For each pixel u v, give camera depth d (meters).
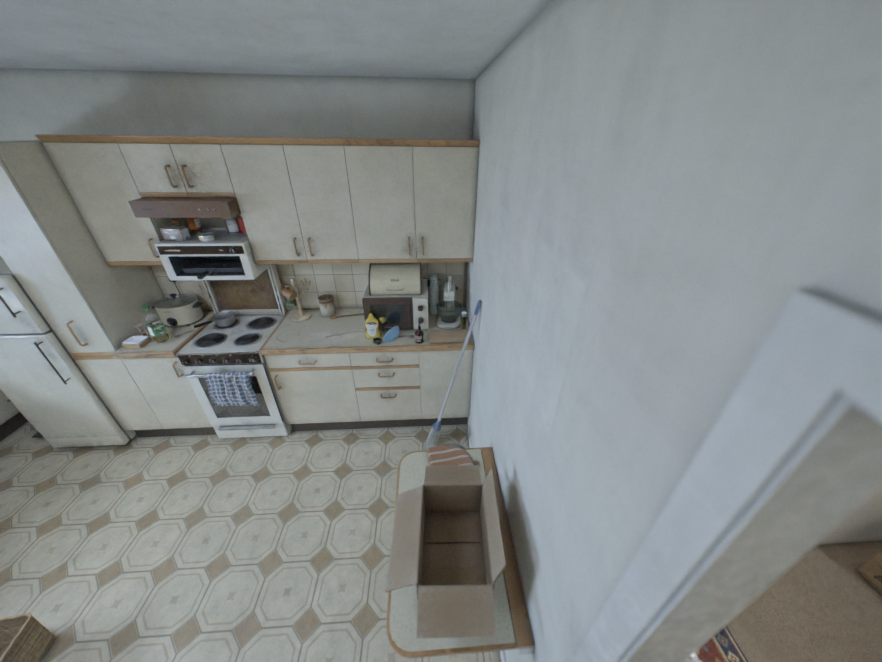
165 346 2.269
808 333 0.274
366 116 2.115
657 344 0.476
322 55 1.454
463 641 1.092
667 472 0.462
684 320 0.425
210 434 2.747
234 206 2.004
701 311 0.398
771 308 0.317
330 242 2.195
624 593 0.543
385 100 2.078
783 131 0.303
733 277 0.356
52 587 1.823
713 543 0.381
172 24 1.051
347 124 2.131
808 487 0.318
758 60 0.324
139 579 1.860
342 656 1.598
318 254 2.231
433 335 2.400
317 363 2.375
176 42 1.269
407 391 2.565
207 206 1.933
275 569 1.911
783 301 0.306
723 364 0.370
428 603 1.026
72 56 1.545
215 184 1.974
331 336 2.405
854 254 0.255
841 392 0.262
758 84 0.325
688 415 0.422
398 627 1.122
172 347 2.260
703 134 0.390
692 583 0.420
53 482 2.362
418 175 2.020
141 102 2.006
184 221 2.338
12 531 2.073
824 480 0.314
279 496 2.292
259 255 2.209
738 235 0.349
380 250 2.244
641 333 0.511
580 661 0.713
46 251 1.862
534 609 1.086
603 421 0.629
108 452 2.586
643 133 0.496
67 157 1.858
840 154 0.262
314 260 2.248
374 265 2.407
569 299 0.767
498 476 1.619
